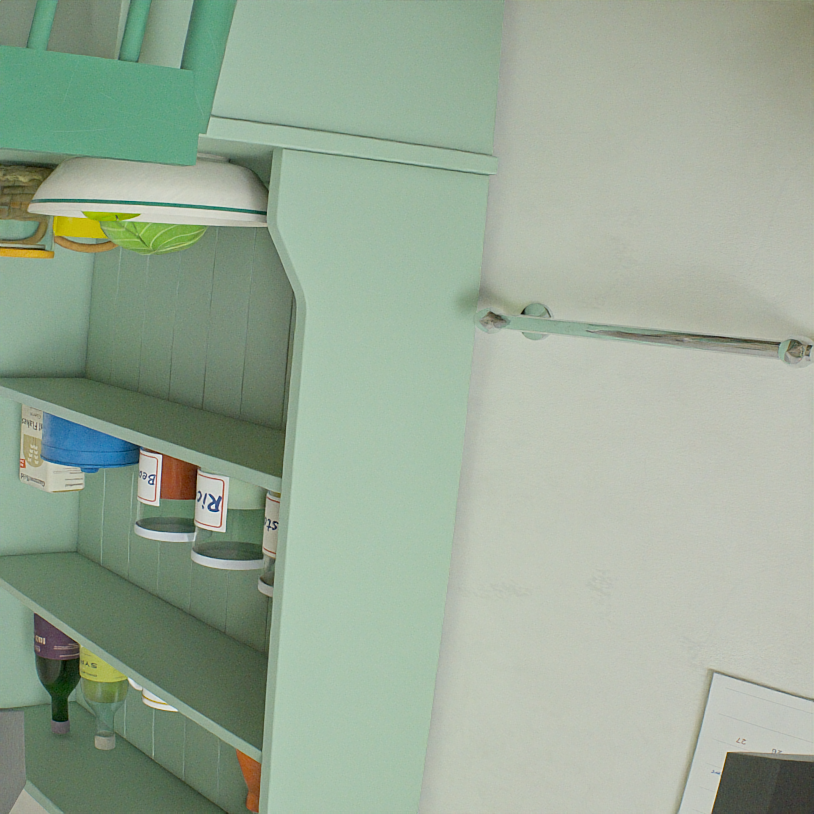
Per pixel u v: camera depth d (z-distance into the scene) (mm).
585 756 1056
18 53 694
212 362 1551
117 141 742
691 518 985
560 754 1081
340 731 1136
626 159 1058
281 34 1014
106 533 1792
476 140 1159
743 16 954
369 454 1121
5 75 691
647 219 1038
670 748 977
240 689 1295
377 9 1072
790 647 892
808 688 873
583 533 1081
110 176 1063
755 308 944
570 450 1100
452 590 1218
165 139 762
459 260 1162
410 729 1193
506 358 1172
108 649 1397
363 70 1070
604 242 1077
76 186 1068
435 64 1119
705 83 987
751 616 927
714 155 980
